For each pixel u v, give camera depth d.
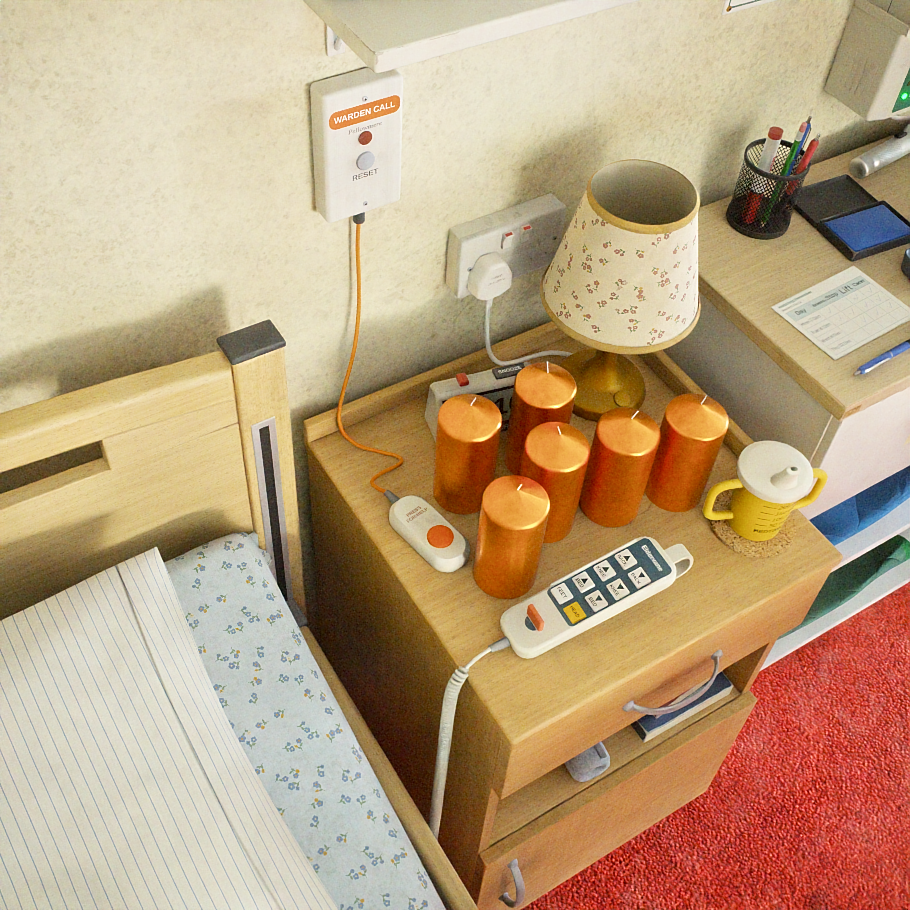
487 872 1.394
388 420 1.361
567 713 1.122
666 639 1.182
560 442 1.160
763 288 1.361
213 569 1.134
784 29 1.337
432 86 1.103
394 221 1.205
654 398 1.410
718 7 1.248
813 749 1.892
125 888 0.891
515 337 1.424
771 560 1.257
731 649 1.294
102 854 0.903
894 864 1.771
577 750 1.240
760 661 1.473
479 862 1.387
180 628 1.031
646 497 1.305
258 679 1.093
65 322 1.060
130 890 0.891
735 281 1.366
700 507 1.300
